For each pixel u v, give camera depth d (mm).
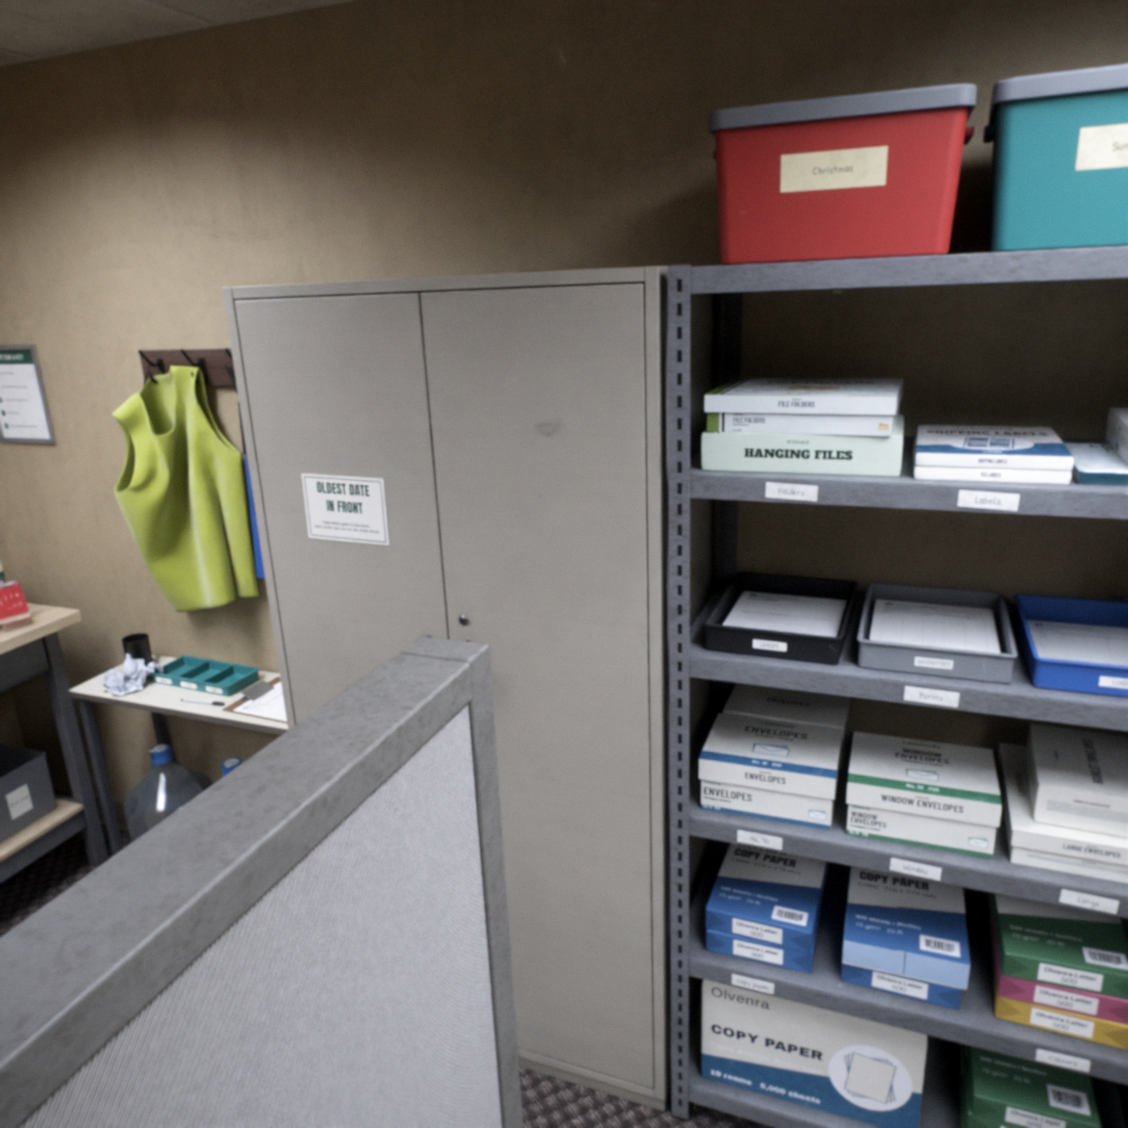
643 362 1508
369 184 2102
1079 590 1789
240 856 423
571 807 1840
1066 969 1588
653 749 1725
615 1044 1988
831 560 1957
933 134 1330
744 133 1415
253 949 440
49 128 2401
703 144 1805
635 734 1731
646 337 1493
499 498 1689
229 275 2325
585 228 1943
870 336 1794
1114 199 1273
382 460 1762
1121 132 1243
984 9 1569
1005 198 1326
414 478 1746
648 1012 1925
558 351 1558
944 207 1359
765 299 1848
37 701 3158
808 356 1850
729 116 1406
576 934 1936
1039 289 1662
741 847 2033
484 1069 718
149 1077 382
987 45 1583
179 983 395
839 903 1991
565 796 1837
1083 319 1650
